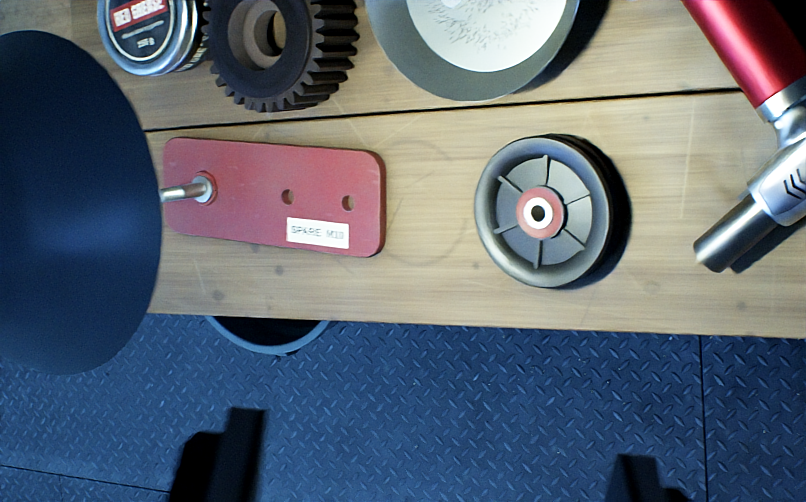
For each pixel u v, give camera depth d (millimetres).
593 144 739
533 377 1822
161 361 2233
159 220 456
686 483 1714
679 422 1706
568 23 705
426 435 1941
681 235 717
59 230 439
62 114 446
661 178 719
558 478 1824
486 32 753
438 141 797
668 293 727
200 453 219
